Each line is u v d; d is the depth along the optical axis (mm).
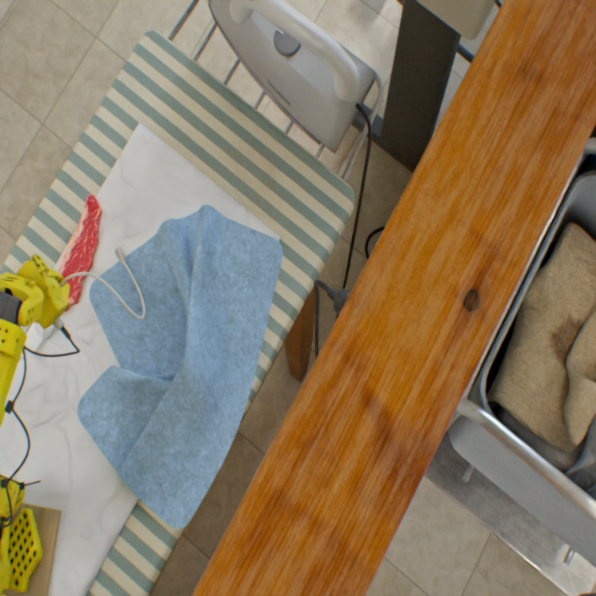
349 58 1294
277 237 1353
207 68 2365
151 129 1388
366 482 920
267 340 1326
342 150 2324
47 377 1310
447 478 2047
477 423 1457
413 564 2127
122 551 1267
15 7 2395
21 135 2326
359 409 934
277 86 1374
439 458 2056
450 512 2150
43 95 2347
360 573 903
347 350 946
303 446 927
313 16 2395
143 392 1290
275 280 1341
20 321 1079
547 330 1614
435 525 2144
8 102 2343
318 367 942
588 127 996
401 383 940
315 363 945
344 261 2267
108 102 1396
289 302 1338
